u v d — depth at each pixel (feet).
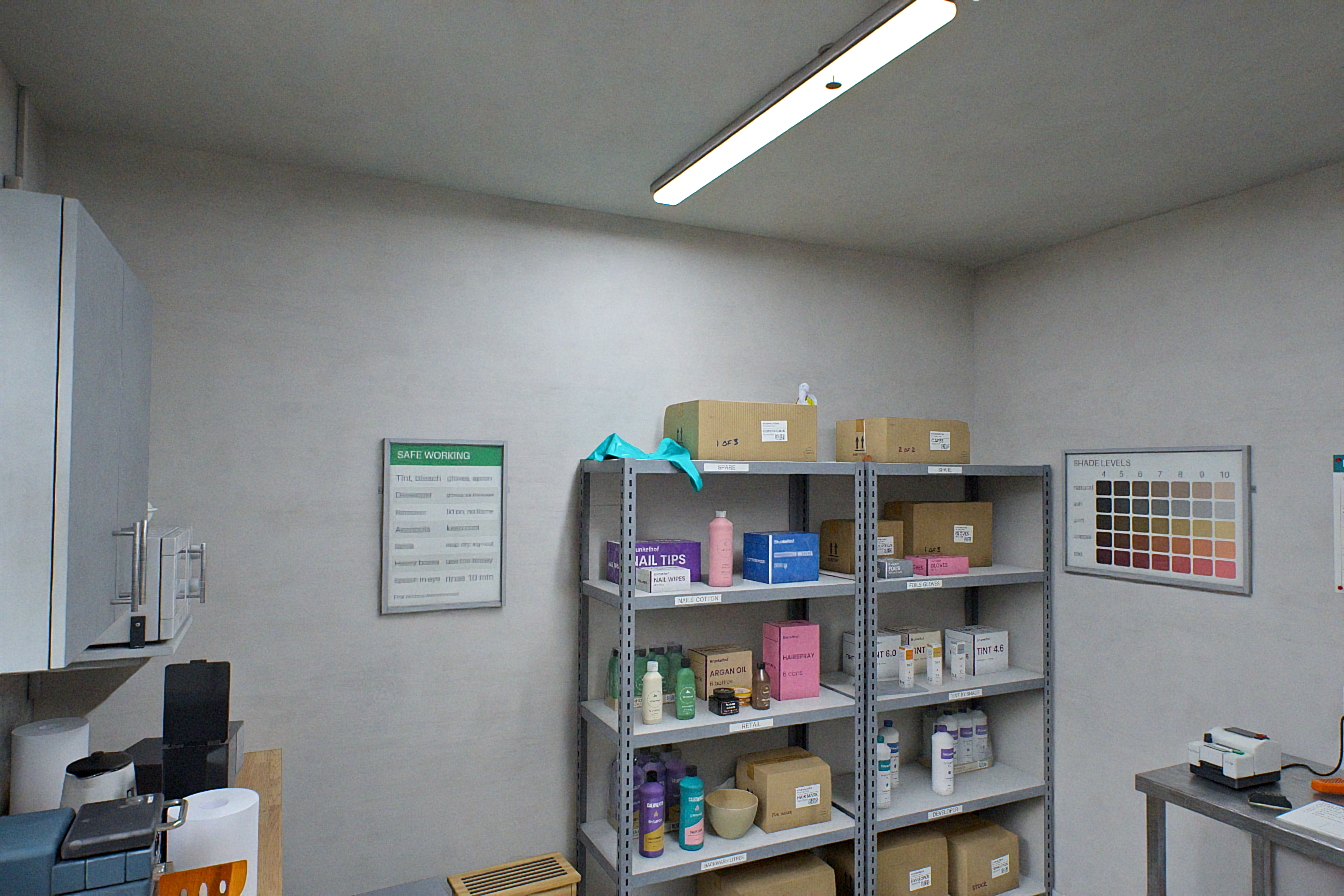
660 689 8.671
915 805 10.018
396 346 8.732
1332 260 8.098
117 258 4.998
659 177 8.619
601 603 9.663
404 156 8.098
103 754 5.715
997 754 11.738
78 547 4.179
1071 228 10.283
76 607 4.163
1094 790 10.339
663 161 8.175
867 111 7.011
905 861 9.974
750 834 9.178
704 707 9.266
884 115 7.087
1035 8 5.445
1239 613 8.819
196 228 7.959
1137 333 9.933
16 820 4.160
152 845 4.127
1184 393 9.402
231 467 8.044
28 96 6.713
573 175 8.581
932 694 9.964
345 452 8.493
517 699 9.210
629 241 9.915
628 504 8.300
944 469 10.119
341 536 8.460
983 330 12.122
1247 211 8.823
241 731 6.047
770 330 10.749
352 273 8.559
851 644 10.776
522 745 9.223
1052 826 10.886
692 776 8.843
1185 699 9.325
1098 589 10.341
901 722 11.543
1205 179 8.551
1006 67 6.236
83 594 4.307
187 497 7.879
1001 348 11.811
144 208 7.778
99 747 7.537
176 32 5.829
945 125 7.280
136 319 5.683
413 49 6.039
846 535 10.322
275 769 7.587
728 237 10.507
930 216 9.850
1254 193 8.762
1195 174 8.412
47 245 3.963
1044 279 11.165
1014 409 11.581
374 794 8.544
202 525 7.927
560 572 9.456
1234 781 7.346
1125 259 10.094
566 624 9.473
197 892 3.636
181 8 5.525
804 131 7.431
